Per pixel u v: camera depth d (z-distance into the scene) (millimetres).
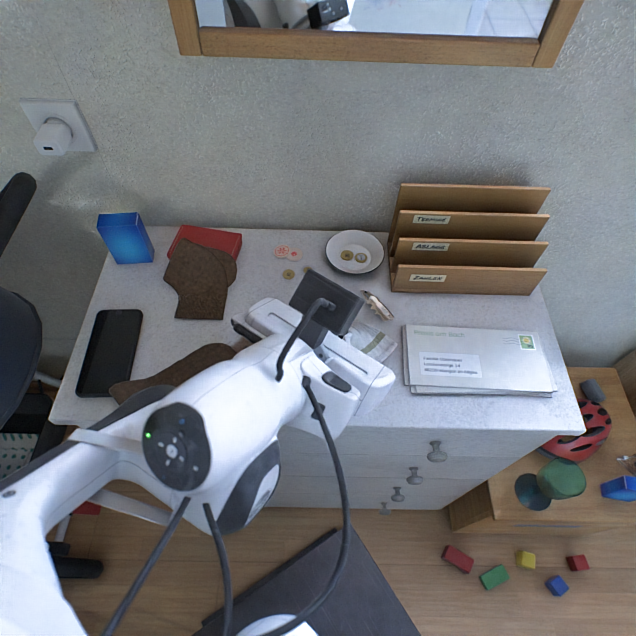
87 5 545
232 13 539
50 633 237
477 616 1230
